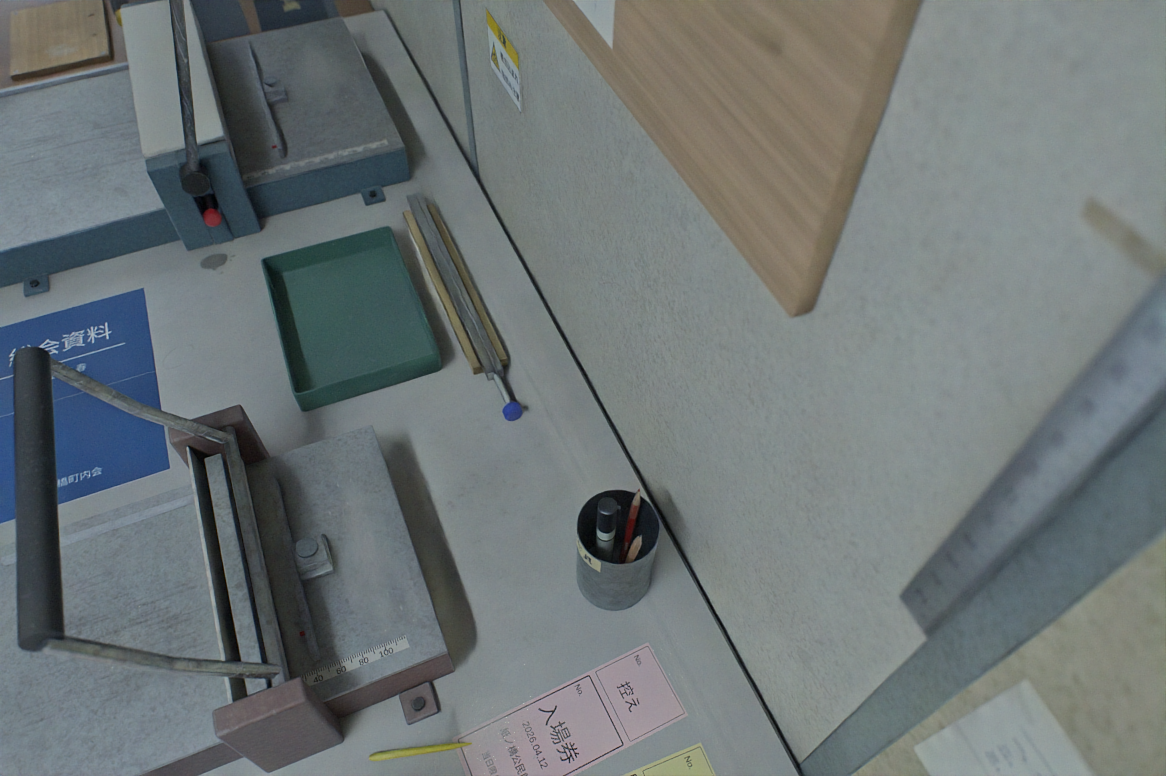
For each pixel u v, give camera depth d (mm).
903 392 408
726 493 675
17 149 1119
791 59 379
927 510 420
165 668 547
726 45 427
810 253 417
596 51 592
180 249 1087
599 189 729
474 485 873
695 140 494
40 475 532
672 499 815
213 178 1018
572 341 986
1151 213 257
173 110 1039
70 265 1056
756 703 739
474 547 830
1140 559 303
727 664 760
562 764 706
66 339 990
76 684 685
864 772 593
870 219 389
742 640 752
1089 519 318
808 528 554
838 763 628
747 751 714
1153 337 238
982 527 339
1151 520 291
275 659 632
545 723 726
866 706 552
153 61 1106
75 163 1101
